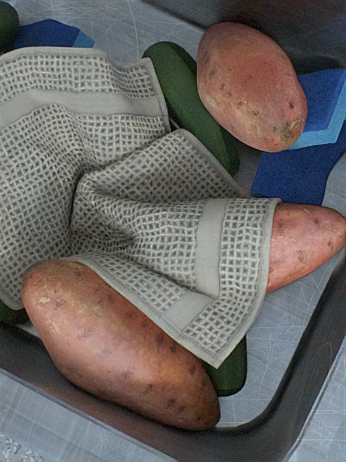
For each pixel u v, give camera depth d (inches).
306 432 20.31
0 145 25.18
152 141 27.32
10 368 21.33
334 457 20.09
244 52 24.22
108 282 22.68
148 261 23.66
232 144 27.86
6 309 26.25
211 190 27.68
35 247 26.36
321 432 20.30
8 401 20.45
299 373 25.53
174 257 23.25
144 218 23.94
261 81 23.64
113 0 30.64
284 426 23.19
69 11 30.52
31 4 30.60
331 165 27.98
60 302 21.98
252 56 24.09
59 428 20.29
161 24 30.39
